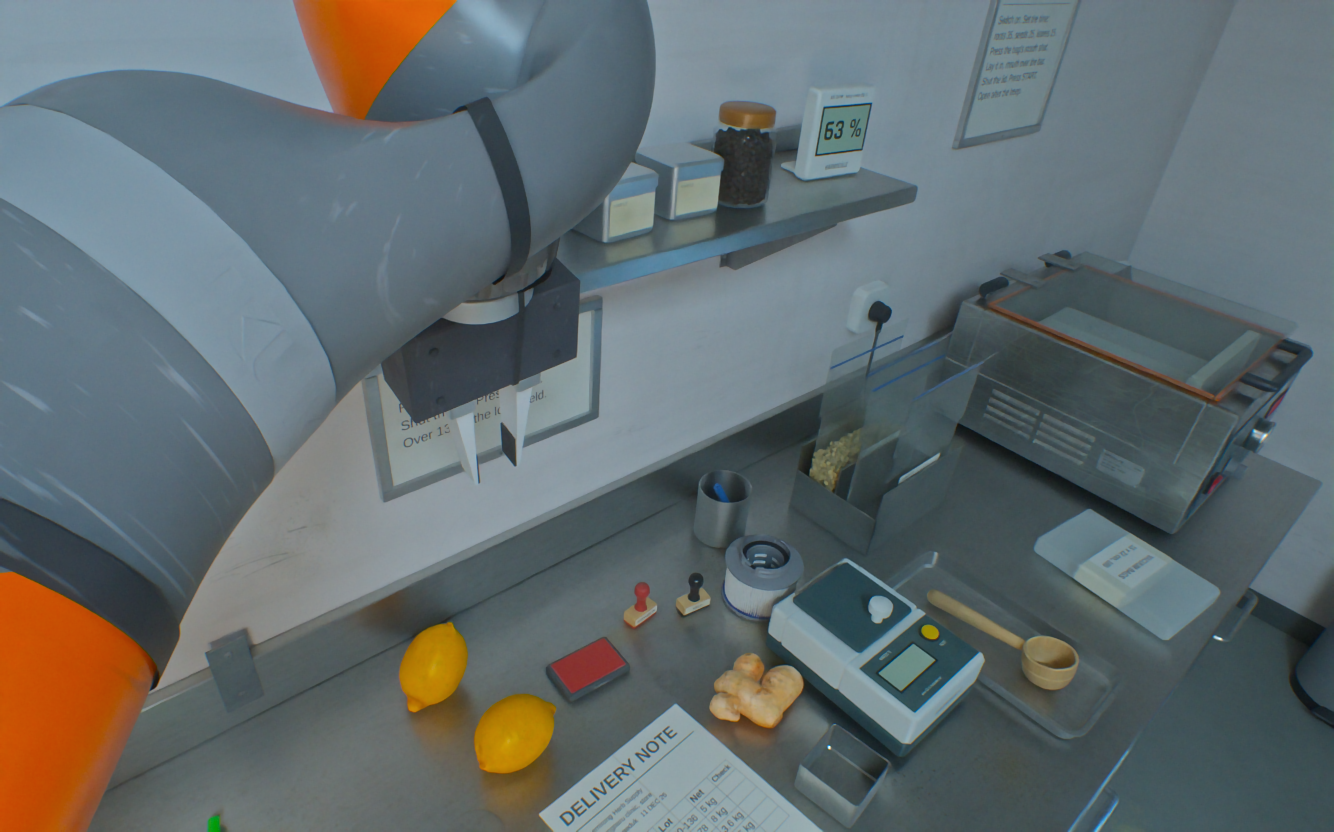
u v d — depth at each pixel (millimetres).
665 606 1093
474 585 1049
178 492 214
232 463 234
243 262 227
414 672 898
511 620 1053
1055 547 1254
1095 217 1990
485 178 284
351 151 251
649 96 360
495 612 1062
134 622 198
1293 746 1992
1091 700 1005
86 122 217
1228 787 1881
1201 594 1138
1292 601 2287
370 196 256
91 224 204
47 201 202
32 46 527
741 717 951
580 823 826
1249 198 2057
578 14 311
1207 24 1892
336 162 248
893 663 930
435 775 861
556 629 1045
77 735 182
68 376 191
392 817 818
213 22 588
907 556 1212
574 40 304
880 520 1173
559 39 307
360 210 254
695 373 1186
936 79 1246
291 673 909
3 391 181
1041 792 893
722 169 806
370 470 876
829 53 1053
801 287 1265
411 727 908
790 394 1396
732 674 961
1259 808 1841
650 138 919
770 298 1224
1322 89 1880
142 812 803
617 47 321
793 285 1248
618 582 1125
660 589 1119
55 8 526
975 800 880
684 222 804
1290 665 2220
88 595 184
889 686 902
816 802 860
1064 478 1415
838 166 969
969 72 1299
